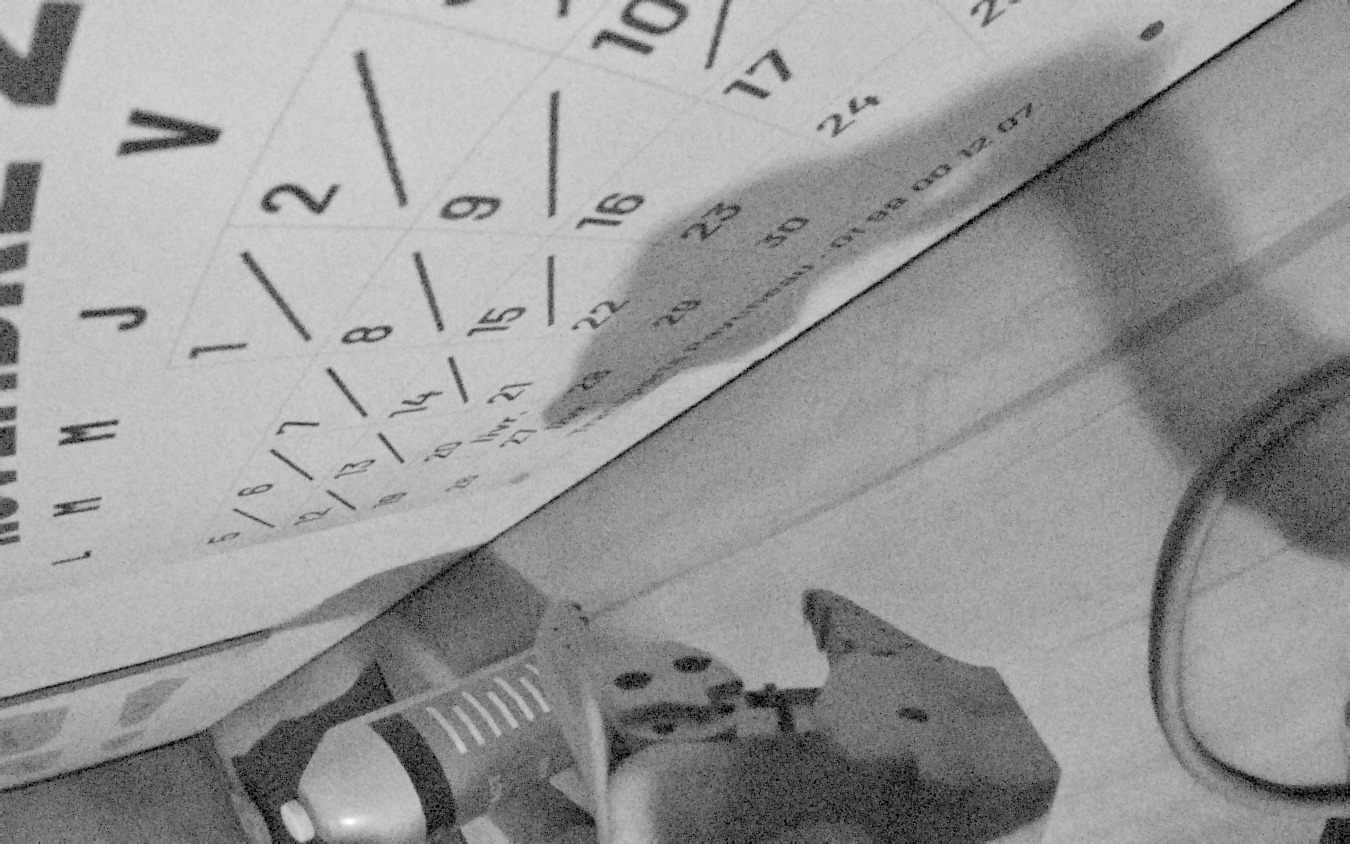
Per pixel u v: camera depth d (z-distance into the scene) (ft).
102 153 0.219
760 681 1.132
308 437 0.570
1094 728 0.831
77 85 0.186
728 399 1.112
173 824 2.864
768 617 1.112
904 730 0.313
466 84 0.301
